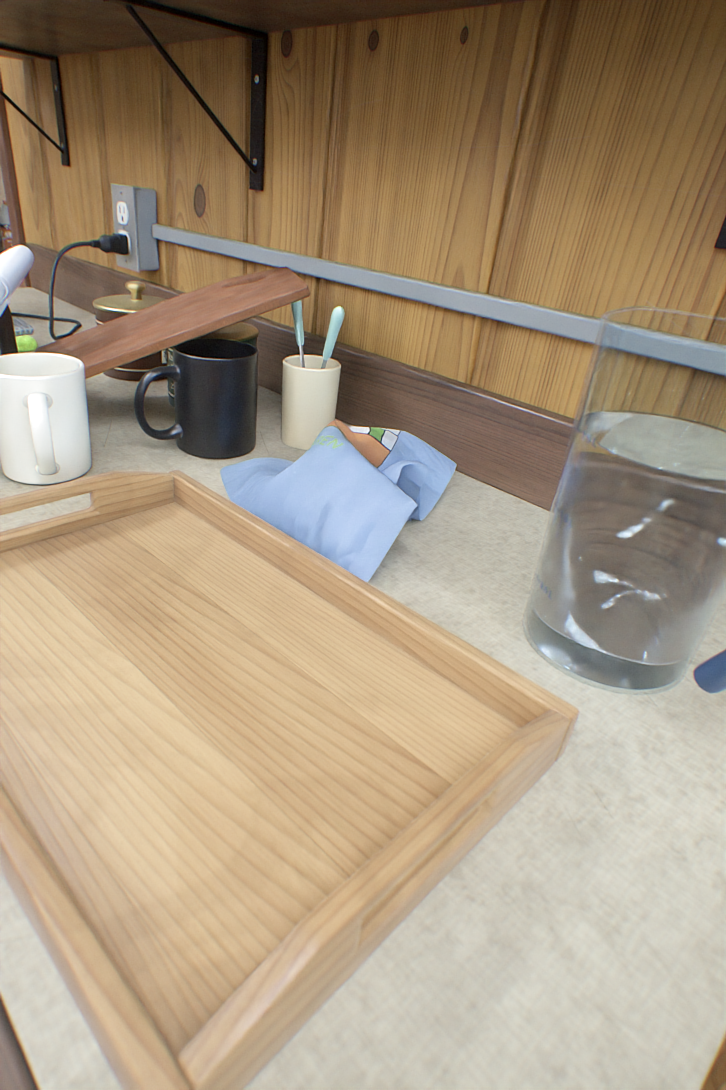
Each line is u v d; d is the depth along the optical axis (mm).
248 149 785
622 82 472
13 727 310
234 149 746
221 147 815
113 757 300
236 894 248
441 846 260
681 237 472
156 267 995
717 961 250
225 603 414
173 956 227
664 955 250
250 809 282
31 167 1232
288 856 264
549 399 585
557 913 261
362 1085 206
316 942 200
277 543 446
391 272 675
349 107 654
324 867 261
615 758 337
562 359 565
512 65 525
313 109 689
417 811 288
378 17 589
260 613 408
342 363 737
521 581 484
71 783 286
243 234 832
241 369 601
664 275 487
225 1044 183
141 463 615
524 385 600
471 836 272
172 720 323
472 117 562
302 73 686
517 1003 231
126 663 357
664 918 263
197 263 924
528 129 531
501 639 419
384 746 320
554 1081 212
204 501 498
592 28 477
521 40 515
